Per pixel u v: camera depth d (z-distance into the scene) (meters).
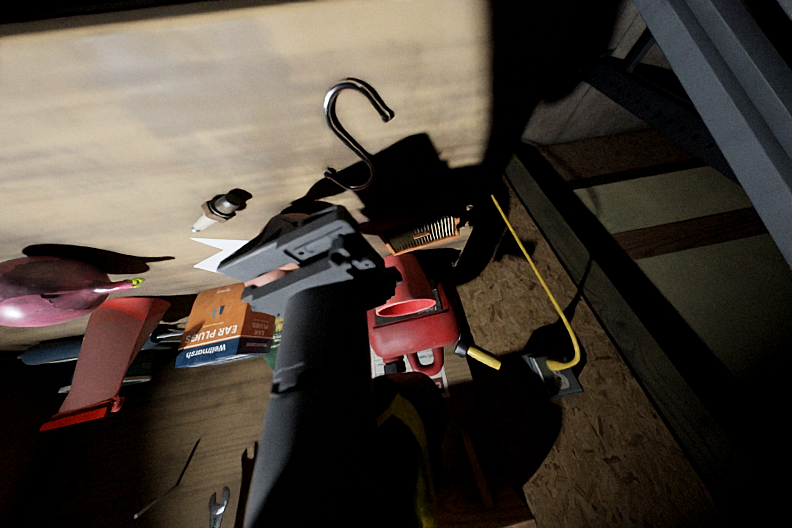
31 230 0.174
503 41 0.123
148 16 0.097
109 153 0.135
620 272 0.804
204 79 0.112
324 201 0.209
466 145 0.182
